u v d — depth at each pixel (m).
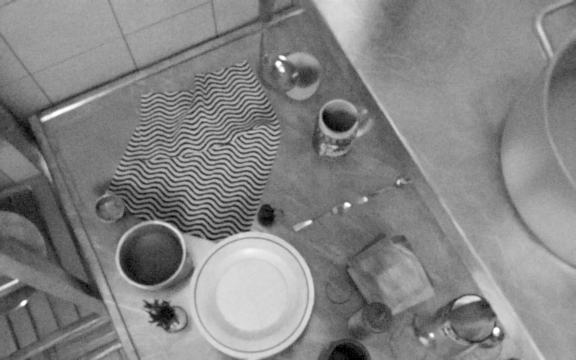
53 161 1.150
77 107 1.202
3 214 1.275
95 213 1.085
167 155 1.159
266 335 0.985
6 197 1.377
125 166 1.157
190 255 1.102
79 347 1.703
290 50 1.269
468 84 0.496
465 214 0.454
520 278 0.438
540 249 0.447
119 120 1.193
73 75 1.155
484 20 0.519
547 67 0.420
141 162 1.162
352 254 1.114
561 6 0.437
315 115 1.216
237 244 1.034
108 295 1.063
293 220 1.134
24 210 1.367
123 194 1.137
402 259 1.105
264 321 1.001
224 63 1.252
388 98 0.488
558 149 0.472
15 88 1.101
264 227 1.127
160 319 0.957
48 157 1.152
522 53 0.509
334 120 1.151
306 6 0.538
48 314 1.286
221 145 1.182
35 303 1.294
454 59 0.504
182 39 1.228
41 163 1.305
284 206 1.143
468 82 0.496
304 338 1.056
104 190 1.140
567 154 0.470
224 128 1.188
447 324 0.728
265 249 1.034
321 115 1.051
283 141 1.193
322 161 1.180
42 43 1.030
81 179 1.146
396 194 1.161
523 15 0.523
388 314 0.907
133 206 1.128
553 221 0.413
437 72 0.499
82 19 1.027
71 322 1.282
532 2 0.529
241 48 1.266
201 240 1.113
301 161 1.178
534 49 0.511
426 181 0.465
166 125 1.186
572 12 0.527
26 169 1.381
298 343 1.053
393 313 1.064
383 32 0.511
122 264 1.036
